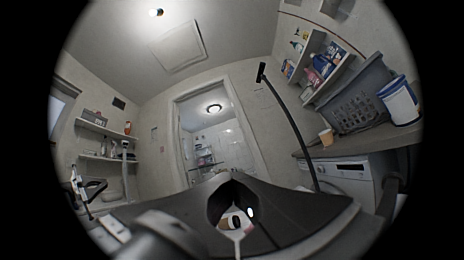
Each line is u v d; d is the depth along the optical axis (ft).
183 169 2.665
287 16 1.823
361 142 0.429
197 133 10.301
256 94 3.168
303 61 2.095
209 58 3.486
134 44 1.374
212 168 8.595
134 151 2.682
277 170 2.154
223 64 4.046
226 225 0.701
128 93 2.697
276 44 3.363
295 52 2.619
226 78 3.553
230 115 9.573
